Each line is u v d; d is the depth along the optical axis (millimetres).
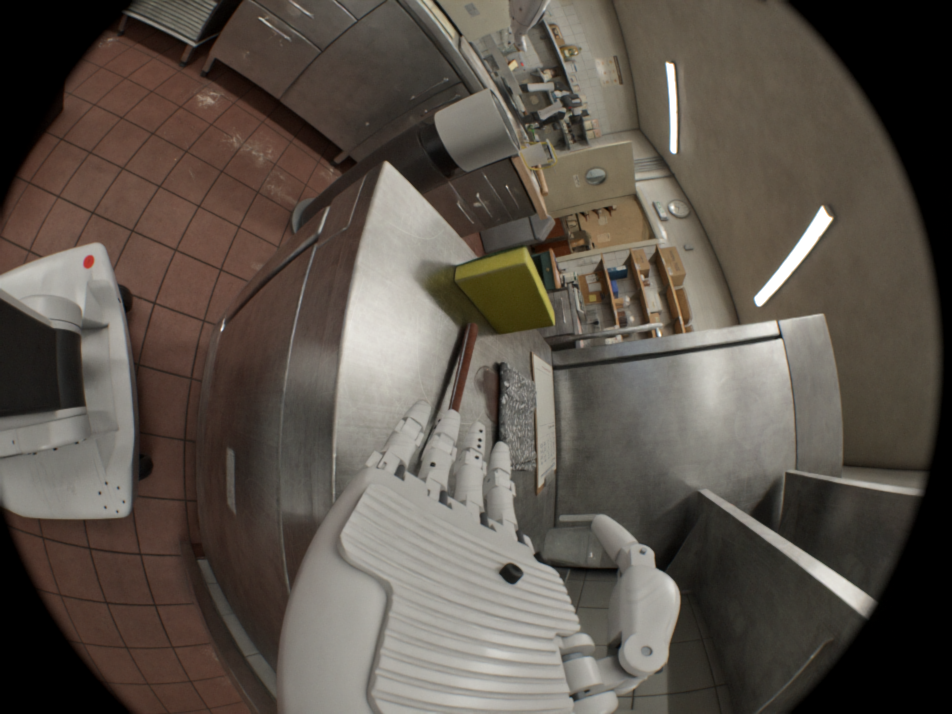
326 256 225
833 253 398
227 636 191
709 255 2096
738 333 533
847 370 402
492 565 59
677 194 2375
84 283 143
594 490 675
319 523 146
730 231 1586
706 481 504
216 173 613
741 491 429
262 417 223
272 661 162
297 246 282
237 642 197
